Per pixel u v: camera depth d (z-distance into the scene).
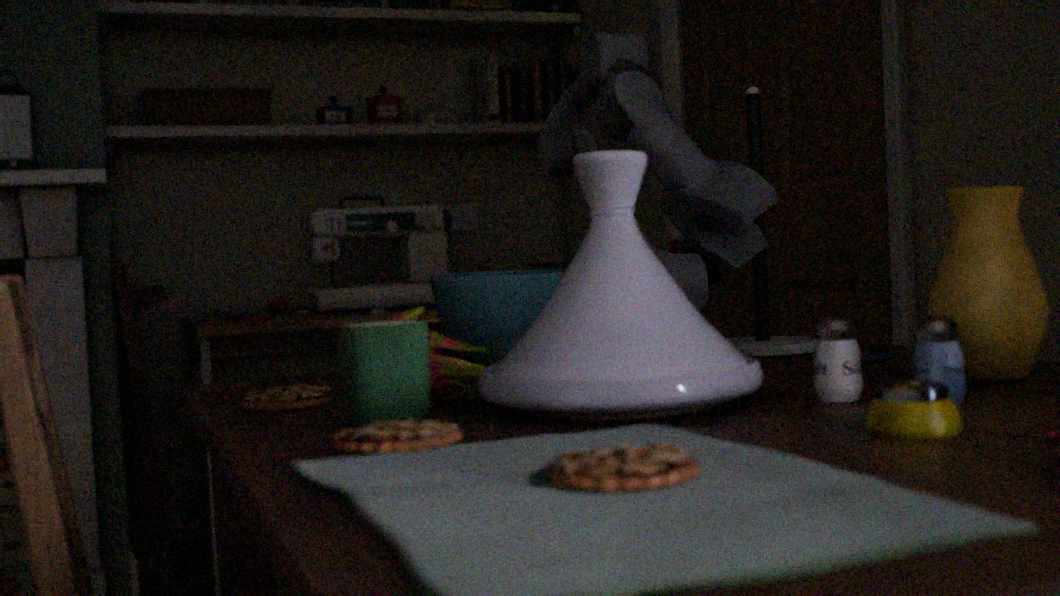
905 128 2.163
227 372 3.454
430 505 0.712
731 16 2.768
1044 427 0.895
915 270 2.175
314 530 0.672
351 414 1.033
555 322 1.064
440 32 3.631
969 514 0.623
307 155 3.521
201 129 3.202
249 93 3.257
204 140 3.313
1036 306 1.136
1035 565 0.538
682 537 0.610
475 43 3.696
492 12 3.483
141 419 2.918
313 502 0.747
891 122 2.191
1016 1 1.898
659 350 1.020
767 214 2.650
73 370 2.926
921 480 0.728
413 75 3.629
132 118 3.347
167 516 3.404
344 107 3.397
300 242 3.520
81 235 2.972
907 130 2.165
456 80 3.677
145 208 3.364
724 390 1.012
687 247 2.927
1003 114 1.940
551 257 3.800
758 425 0.965
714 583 0.525
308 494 0.773
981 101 1.987
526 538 0.622
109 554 3.012
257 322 3.011
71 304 2.921
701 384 1.000
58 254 2.889
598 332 1.034
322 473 0.826
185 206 3.402
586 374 1.005
